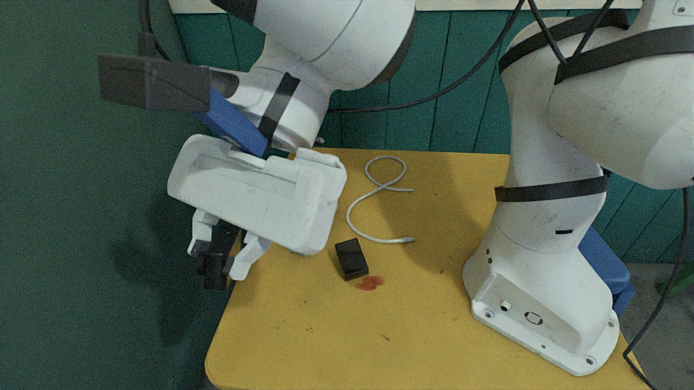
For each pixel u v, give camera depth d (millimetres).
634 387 437
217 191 335
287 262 605
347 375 455
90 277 657
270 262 606
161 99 218
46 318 566
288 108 313
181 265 991
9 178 503
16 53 511
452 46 942
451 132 1112
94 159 663
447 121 1088
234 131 297
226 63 1002
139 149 796
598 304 448
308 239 278
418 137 1130
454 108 1058
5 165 497
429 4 872
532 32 383
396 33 260
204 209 338
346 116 1093
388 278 574
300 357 474
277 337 498
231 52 981
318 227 287
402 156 861
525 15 885
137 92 216
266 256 617
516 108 398
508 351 475
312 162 312
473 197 733
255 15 245
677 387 1091
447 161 840
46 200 563
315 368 463
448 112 1068
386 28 255
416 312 524
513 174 420
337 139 1149
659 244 1395
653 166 267
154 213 858
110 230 708
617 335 480
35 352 548
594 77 300
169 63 216
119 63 222
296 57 318
